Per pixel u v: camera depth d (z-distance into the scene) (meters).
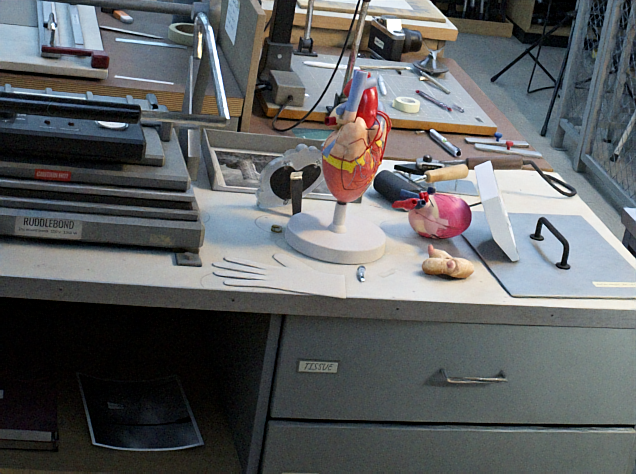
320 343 2.597
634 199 5.484
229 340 2.894
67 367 2.916
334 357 2.611
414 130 3.494
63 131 2.539
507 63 7.320
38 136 2.516
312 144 3.188
